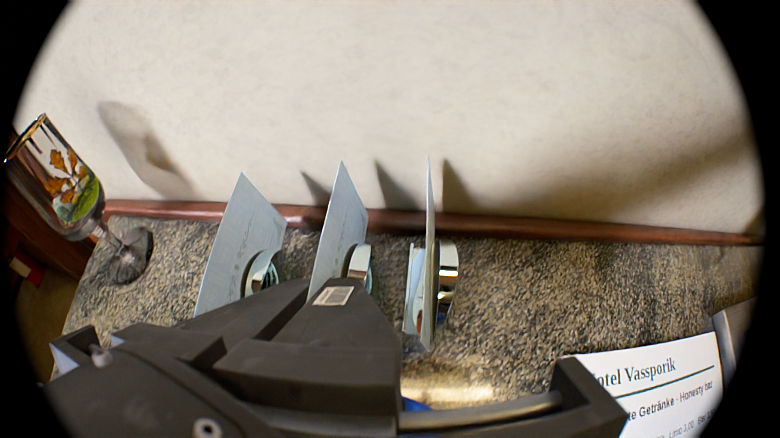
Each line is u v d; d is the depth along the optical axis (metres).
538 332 0.151
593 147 0.134
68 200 0.100
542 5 0.079
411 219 0.191
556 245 0.188
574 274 0.173
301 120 0.142
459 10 0.089
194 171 0.178
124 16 0.076
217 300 0.114
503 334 0.152
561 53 0.095
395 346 0.062
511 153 0.149
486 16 0.089
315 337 0.068
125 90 0.114
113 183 0.193
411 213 0.194
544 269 0.177
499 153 0.150
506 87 0.116
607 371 0.125
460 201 0.188
